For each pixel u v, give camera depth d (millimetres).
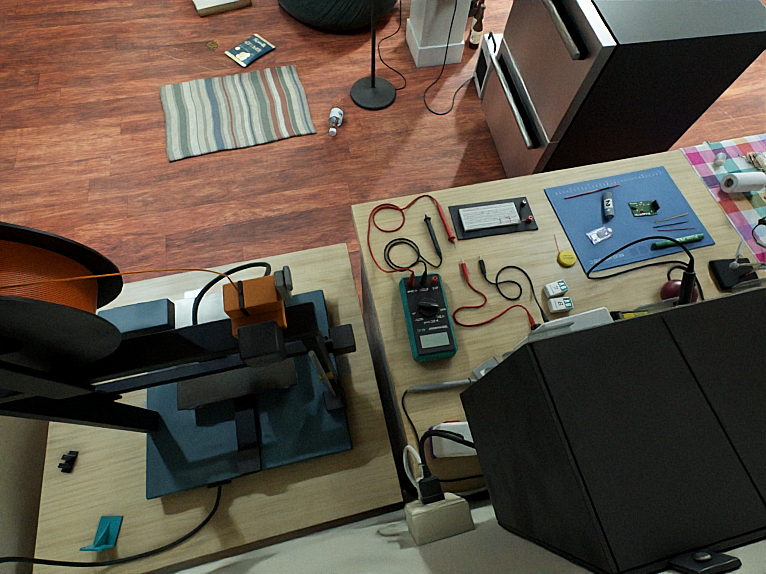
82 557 747
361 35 2338
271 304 444
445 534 469
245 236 1751
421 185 1904
